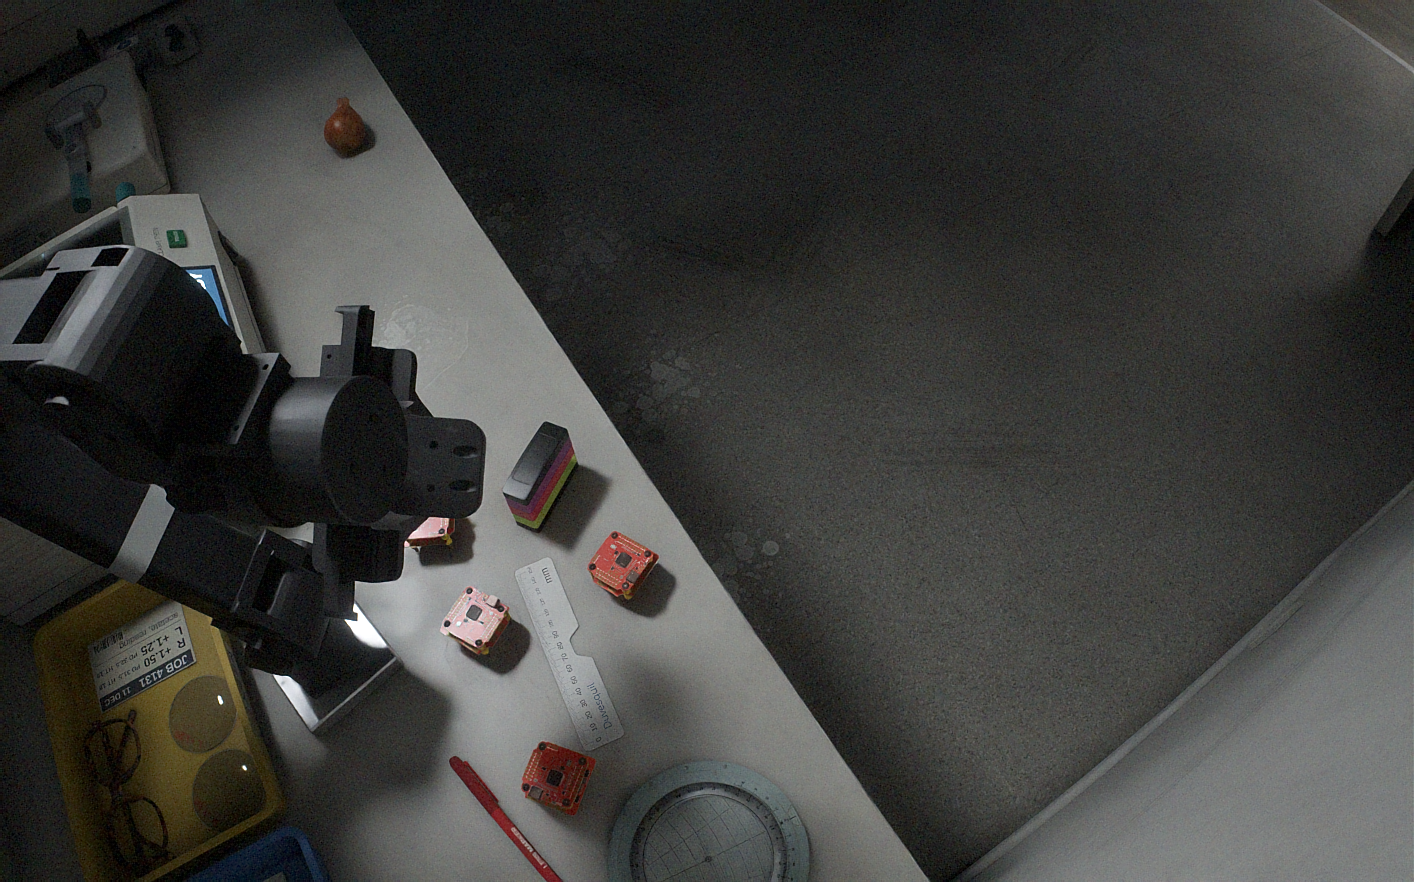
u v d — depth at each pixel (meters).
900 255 2.096
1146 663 1.563
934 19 2.643
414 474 0.410
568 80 2.507
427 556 0.718
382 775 0.625
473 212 2.222
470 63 2.585
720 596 0.694
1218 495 1.738
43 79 1.171
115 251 0.310
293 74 1.096
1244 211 2.179
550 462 0.700
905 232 2.136
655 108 2.417
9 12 1.067
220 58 1.138
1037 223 2.149
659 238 2.144
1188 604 1.618
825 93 2.435
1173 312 1.994
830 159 2.282
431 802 0.615
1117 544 1.691
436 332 0.840
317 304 0.867
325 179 0.971
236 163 1.001
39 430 0.451
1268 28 2.682
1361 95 2.493
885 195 2.206
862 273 2.068
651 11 2.695
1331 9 2.786
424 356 0.825
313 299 0.871
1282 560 1.655
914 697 1.553
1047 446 1.811
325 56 1.113
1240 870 0.290
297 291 0.879
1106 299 2.016
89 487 0.466
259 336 0.821
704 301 2.034
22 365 0.286
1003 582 1.660
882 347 1.953
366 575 0.465
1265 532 1.690
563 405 0.790
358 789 0.619
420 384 0.808
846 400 1.883
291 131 1.026
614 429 0.776
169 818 0.601
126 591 0.668
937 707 1.542
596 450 0.765
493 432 0.778
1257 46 2.615
